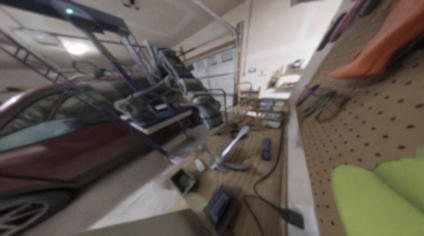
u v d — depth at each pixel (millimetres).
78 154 860
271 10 1584
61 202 893
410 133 92
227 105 3756
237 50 2178
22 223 779
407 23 96
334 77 165
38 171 723
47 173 762
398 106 109
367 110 142
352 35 280
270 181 351
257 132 661
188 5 1608
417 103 96
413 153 85
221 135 679
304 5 1388
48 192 814
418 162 51
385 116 117
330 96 173
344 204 65
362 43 219
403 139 94
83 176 951
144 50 3241
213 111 243
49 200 831
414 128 91
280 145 512
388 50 114
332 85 266
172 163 1321
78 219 843
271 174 375
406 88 109
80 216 862
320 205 150
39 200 788
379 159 105
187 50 3064
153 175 1176
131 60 4129
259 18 1720
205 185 366
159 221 200
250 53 2172
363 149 125
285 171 358
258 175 378
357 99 167
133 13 1630
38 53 2556
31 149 683
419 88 99
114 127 1012
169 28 2183
